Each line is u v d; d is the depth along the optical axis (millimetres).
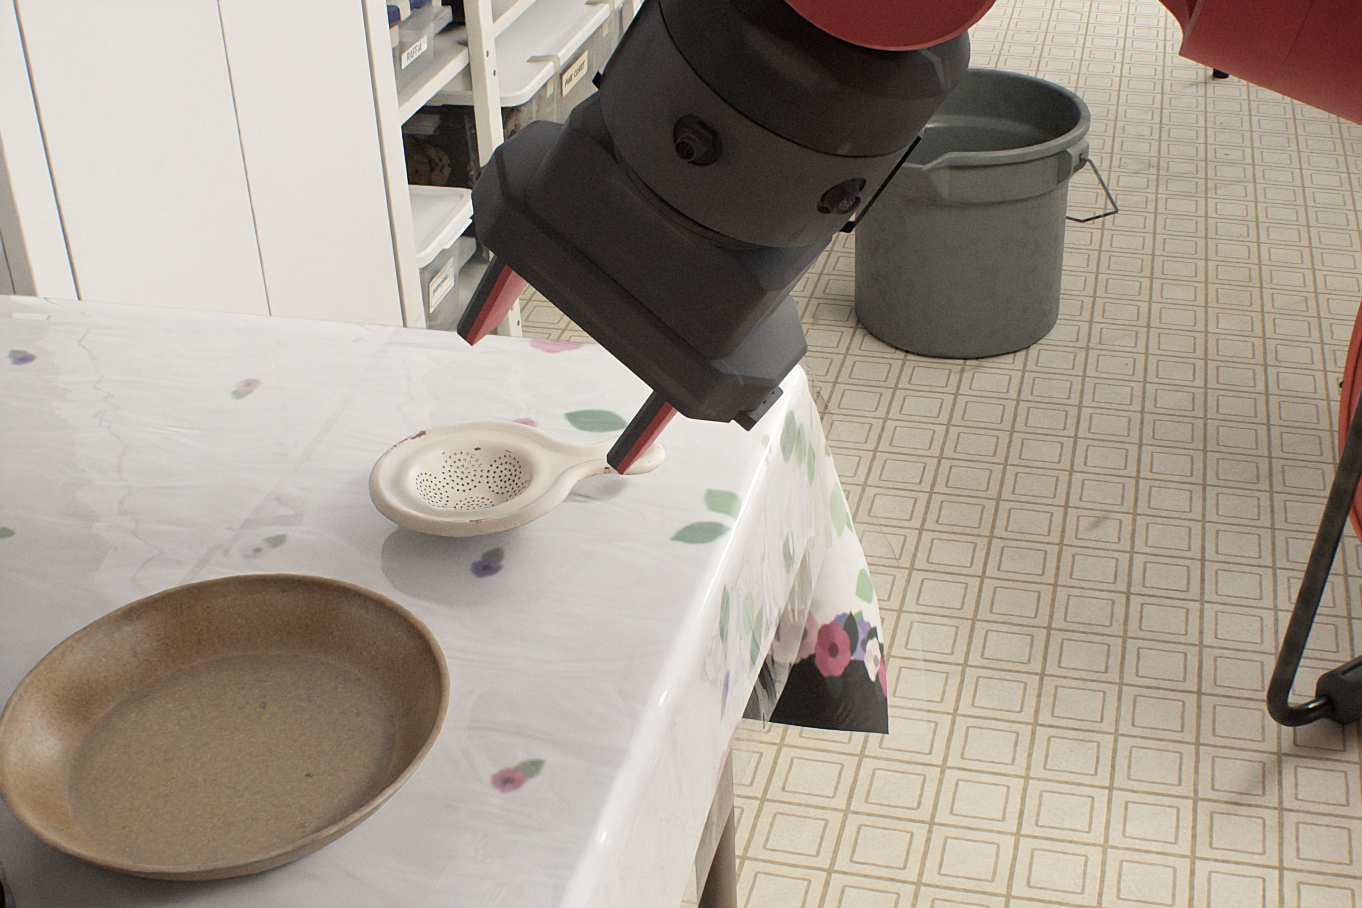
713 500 692
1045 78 3188
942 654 1774
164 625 607
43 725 566
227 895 518
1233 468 2044
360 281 1729
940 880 1507
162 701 590
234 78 1439
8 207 1167
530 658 611
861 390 2234
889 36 422
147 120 1317
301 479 717
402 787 557
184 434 753
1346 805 1555
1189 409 2163
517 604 638
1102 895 1481
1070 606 1832
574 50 2239
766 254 536
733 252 530
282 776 556
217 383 790
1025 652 1770
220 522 692
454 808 548
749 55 463
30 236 1184
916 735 1670
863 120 473
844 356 2312
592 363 791
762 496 722
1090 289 2452
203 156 1405
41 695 572
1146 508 1981
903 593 1864
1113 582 1864
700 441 730
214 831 535
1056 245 2261
